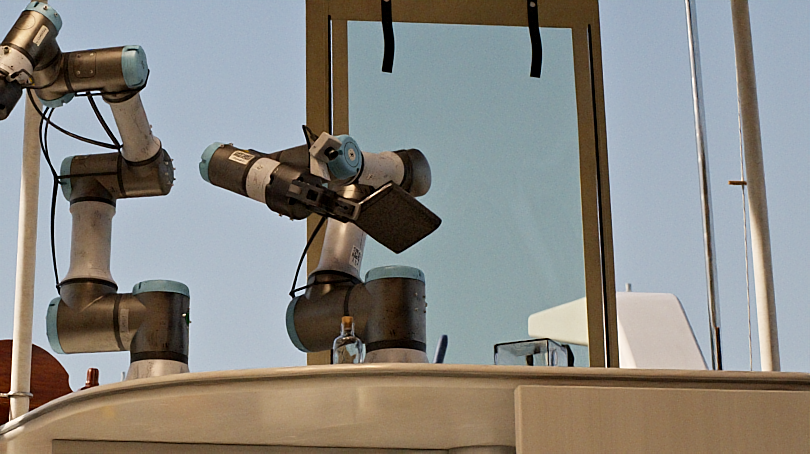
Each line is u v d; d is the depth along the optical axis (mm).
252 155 2443
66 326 2606
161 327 2557
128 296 2600
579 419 2037
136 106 2584
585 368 2092
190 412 2286
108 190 2684
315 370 2115
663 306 4587
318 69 3596
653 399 2044
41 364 3544
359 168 2455
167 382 2185
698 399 2045
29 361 3394
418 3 3639
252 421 2336
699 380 2082
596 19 3630
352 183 2501
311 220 3495
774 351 3380
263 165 2415
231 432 2419
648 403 2043
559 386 2050
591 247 3483
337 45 3608
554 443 2028
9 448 2599
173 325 2563
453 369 2089
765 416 2038
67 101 2597
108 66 2525
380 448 2509
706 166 4665
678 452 2025
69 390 3561
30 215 3473
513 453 2474
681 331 4492
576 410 2040
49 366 3551
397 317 2446
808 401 2044
